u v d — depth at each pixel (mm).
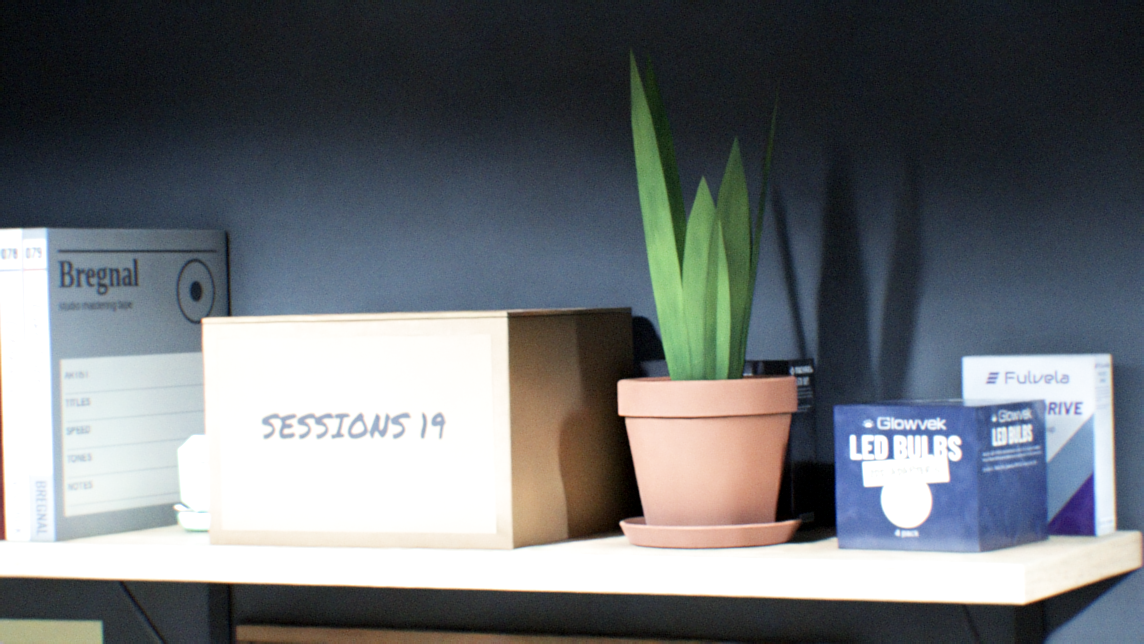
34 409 2660
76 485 2682
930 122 2558
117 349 2740
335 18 2841
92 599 2993
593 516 2592
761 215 2462
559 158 2730
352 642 2826
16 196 3026
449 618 2796
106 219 2974
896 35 2571
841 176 2598
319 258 2855
